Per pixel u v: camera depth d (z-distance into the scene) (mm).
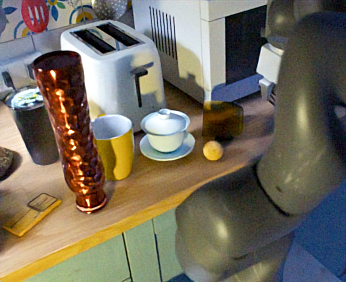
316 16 401
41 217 793
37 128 867
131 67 909
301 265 913
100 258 821
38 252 729
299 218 510
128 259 868
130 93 932
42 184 878
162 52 1150
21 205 830
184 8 985
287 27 726
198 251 512
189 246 520
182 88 1127
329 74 388
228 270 583
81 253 789
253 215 485
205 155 894
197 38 984
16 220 785
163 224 874
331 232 1300
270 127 991
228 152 923
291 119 404
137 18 1204
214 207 485
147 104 967
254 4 972
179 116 912
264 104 1076
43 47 1190
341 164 429
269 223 494
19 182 888
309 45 387
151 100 969
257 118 1026
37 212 798
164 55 1146
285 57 405
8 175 910
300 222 524
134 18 1220
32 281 757
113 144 806
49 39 1189
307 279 884
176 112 937
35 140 883
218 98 1041
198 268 564
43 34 1174
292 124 405
